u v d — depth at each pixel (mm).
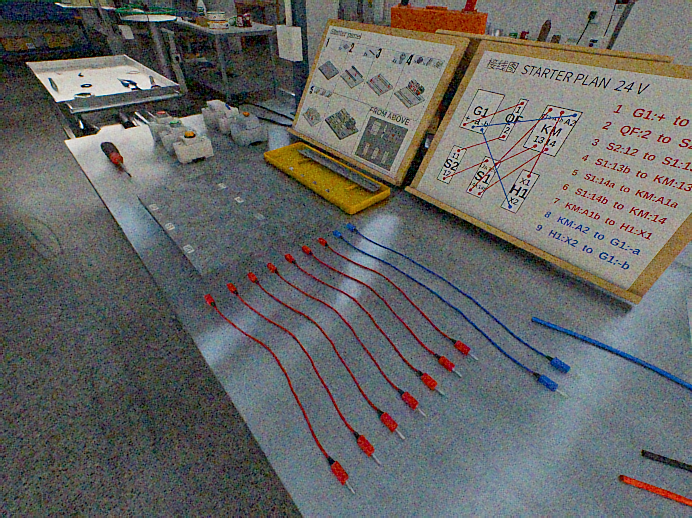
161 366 1359
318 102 966
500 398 408
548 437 376
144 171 847
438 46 730
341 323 490
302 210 690
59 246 1929
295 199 723
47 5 4859
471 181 679
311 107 985
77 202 2288
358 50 873
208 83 3977
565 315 511
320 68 963
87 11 3922
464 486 338
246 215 672
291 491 332
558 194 583
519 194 622
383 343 465
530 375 433
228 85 3607
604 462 359
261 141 1010
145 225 670
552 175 589
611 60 542
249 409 392
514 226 626
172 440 1149
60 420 1197
